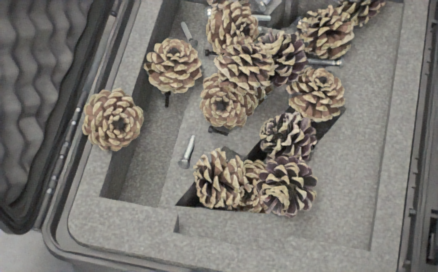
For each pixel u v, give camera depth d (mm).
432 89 1047
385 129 1061
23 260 1079
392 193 984
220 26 1085
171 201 1014
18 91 962
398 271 941
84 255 940
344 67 1112
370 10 1118
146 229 961
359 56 1121
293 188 971
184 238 956
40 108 996
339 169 1036
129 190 1090
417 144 1022
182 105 1155
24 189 959
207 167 991
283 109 1079
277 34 1037
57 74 1029
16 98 941
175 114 1148
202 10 1237
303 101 1041
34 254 1083
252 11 1158
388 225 964
